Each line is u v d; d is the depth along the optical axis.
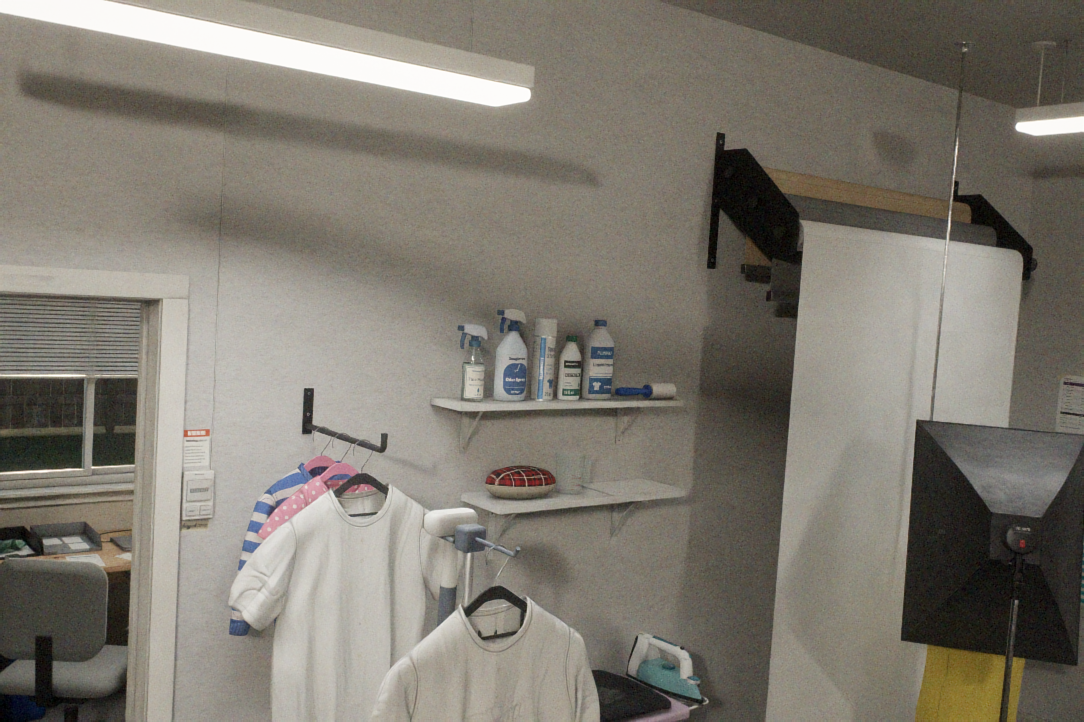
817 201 3.515
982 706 3.384
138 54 2.367
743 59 3.547
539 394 3.018
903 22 3.366
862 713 3.722
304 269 2.658
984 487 3.033
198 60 2.449
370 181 2.747
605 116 3.207
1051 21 3.250
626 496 3.133
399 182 2.799
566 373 3.075
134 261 2.404
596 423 3.302
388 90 2.754
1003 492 3.012
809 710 3.532
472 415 3.013
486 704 1.974
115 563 4.722
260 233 2.579
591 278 3.234
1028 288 4.767
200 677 2.594
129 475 5.453
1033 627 3.067
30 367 5.086
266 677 2.701
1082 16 3.177
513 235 3.040
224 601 2.613
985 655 3.366
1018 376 4.801
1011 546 2.830
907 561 3.321
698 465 3.601
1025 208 4.738
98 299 2.440
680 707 3.088
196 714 2.596
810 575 3.467
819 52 3.780
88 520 5.287
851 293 3.459
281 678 2.371
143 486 2.536
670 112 3.368
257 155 2.556
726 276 3.597
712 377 3.602
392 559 2.525
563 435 3.225
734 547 3.754
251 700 2.682
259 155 2.559
